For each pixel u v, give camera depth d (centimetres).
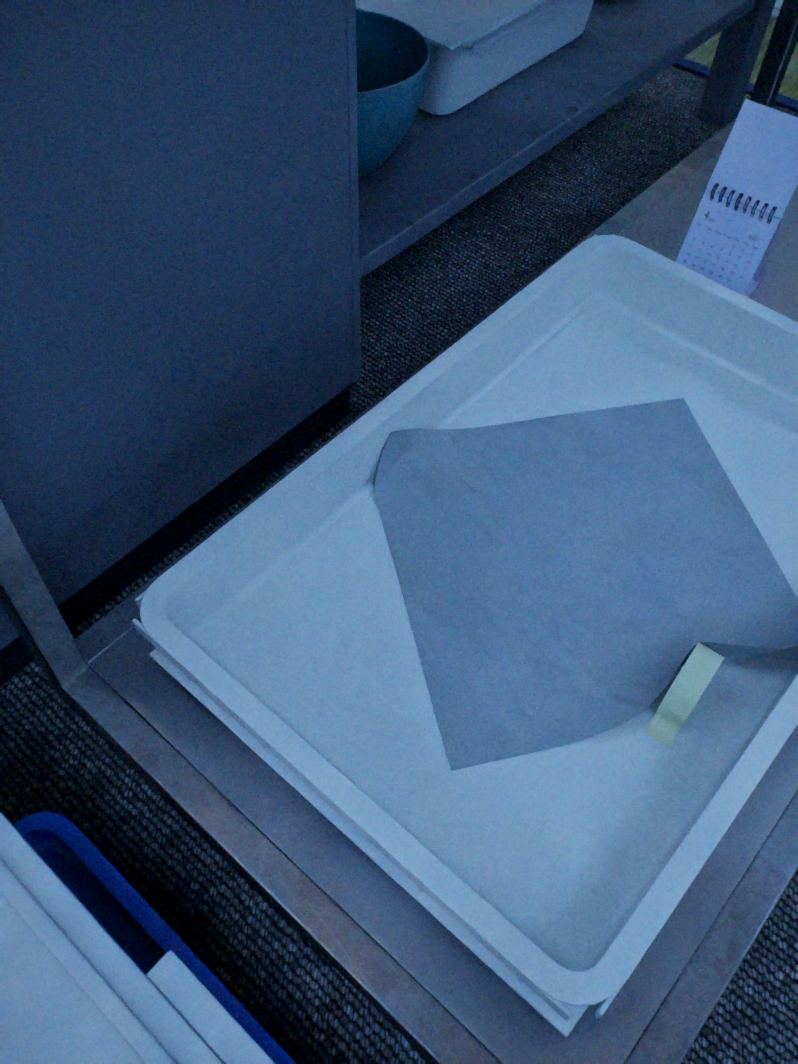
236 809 60.8
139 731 63.9
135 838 77.3
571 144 142.9
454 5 103.2
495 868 57.6
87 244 64.0
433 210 97.2
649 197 103.6
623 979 48.2
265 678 65.2
